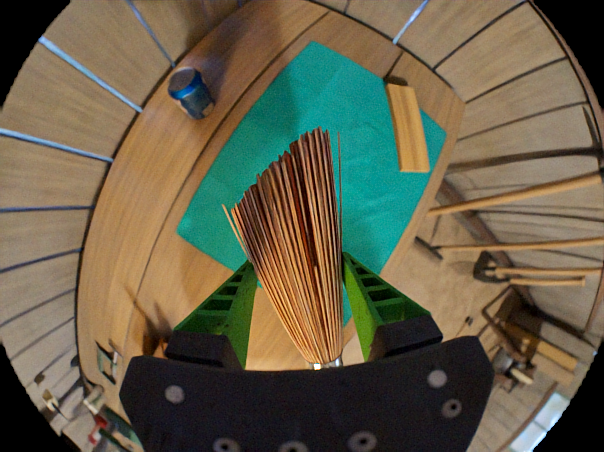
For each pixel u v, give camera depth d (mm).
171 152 378
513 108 338
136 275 385
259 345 419
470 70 359
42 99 93
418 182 428
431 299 1402
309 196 106
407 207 429
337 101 400
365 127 408
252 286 125
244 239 120
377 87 407
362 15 404
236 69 378
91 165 337
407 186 426
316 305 121
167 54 358
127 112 368
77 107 203
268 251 113
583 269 292
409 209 430
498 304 1524
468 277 1434
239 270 123
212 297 96
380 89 408
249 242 116
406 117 399
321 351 132
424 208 435
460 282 1426
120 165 365
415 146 403
